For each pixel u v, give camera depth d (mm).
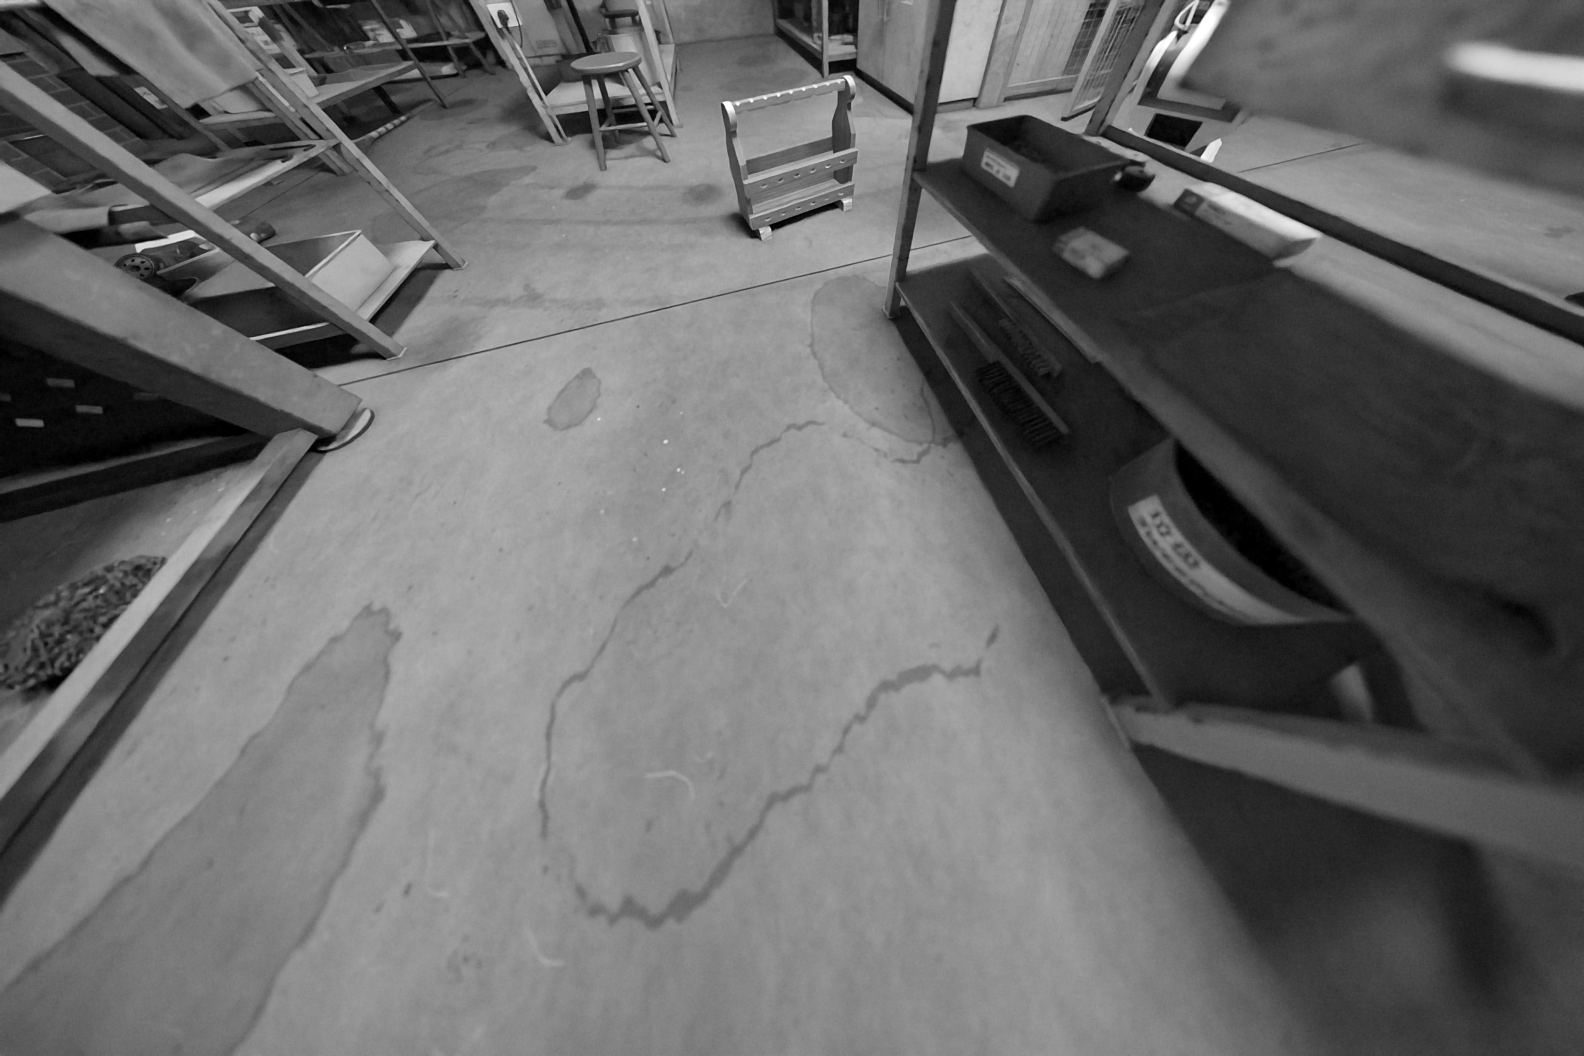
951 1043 321
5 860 411
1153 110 792
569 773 438
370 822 419
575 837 405
